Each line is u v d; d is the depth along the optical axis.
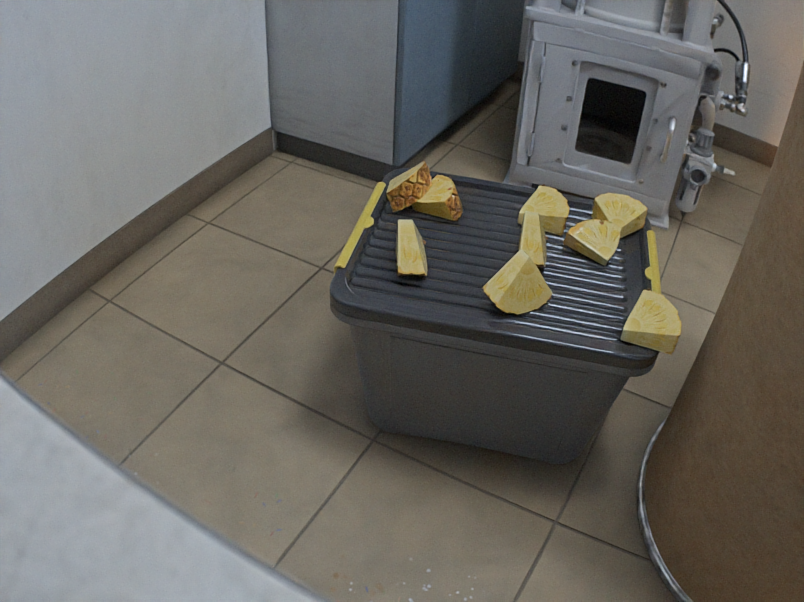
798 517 0.658
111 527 0.143
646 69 1.379
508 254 0.994
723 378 0.775
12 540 0.136
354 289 0.923
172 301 1.354
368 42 1.462
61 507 0.146
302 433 1.123
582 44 1.398
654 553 0.942
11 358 1.207
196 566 0.138
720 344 0.799
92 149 1.248
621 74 1.420
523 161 1.650
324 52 1.538
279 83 1.665
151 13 1.231
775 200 0.666
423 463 1.090
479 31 1.758
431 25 1.497
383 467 1.078
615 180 1.590
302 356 1.256
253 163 1.756
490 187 1.131
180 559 0.139
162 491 1.016
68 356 1.222
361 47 1.480
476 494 1.044
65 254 1.286
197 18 1.357
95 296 1.357
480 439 1.084
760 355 0.686
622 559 0.952
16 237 1.147
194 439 1.099
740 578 0.770
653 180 1.550
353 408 1.168
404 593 0.911
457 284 0.939
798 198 0.604
